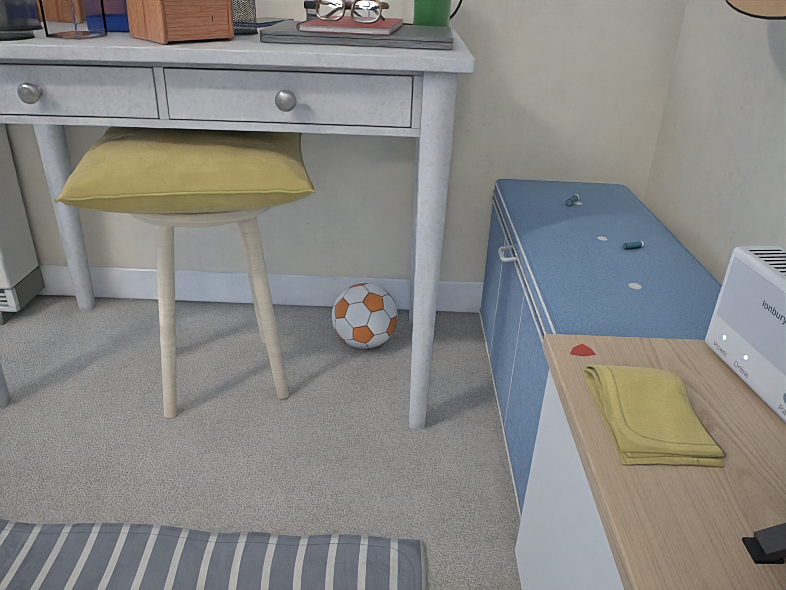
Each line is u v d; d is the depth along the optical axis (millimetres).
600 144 1541
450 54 975
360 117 1023
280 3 1406
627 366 692
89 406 1342
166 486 1148
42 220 1666
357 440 1280
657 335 902
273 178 1068
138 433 1272
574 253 1143
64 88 1009
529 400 1052
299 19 1421
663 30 1414
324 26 1014
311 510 1112
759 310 665
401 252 1689
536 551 822
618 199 1425
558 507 727
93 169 1026
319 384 1443
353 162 1576
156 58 949
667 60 1445
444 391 1437
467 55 972
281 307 1754
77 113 1028
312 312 1735
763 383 662
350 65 949
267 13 1416
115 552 1002
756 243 1084
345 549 1027
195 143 1083
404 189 1606
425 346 1219
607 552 558
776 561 482
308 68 991
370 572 990
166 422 1306
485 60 1455
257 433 1287
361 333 1493
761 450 602
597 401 662
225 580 968
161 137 1089
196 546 1020
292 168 1083
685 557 488
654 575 473
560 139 1537
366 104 1013
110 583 956
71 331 1604
